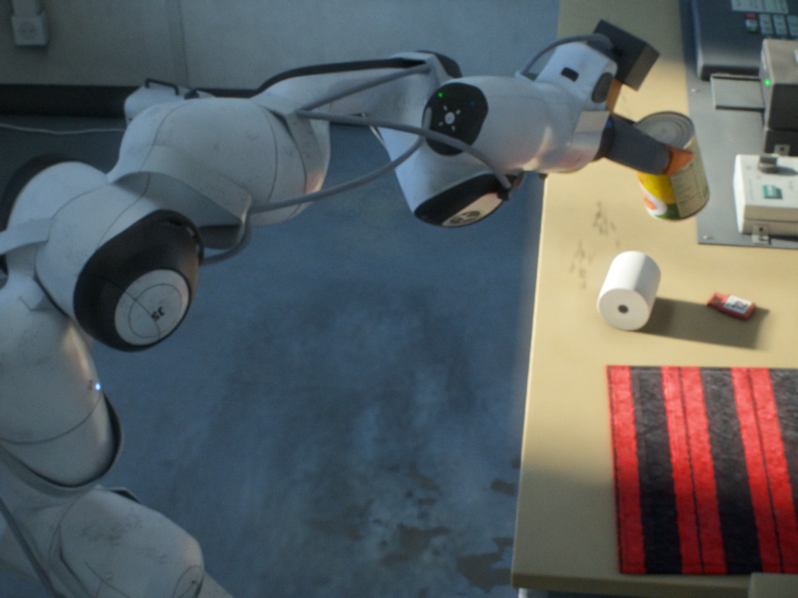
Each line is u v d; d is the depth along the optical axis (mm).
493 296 3079
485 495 2611
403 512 2583
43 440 1179
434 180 1349
